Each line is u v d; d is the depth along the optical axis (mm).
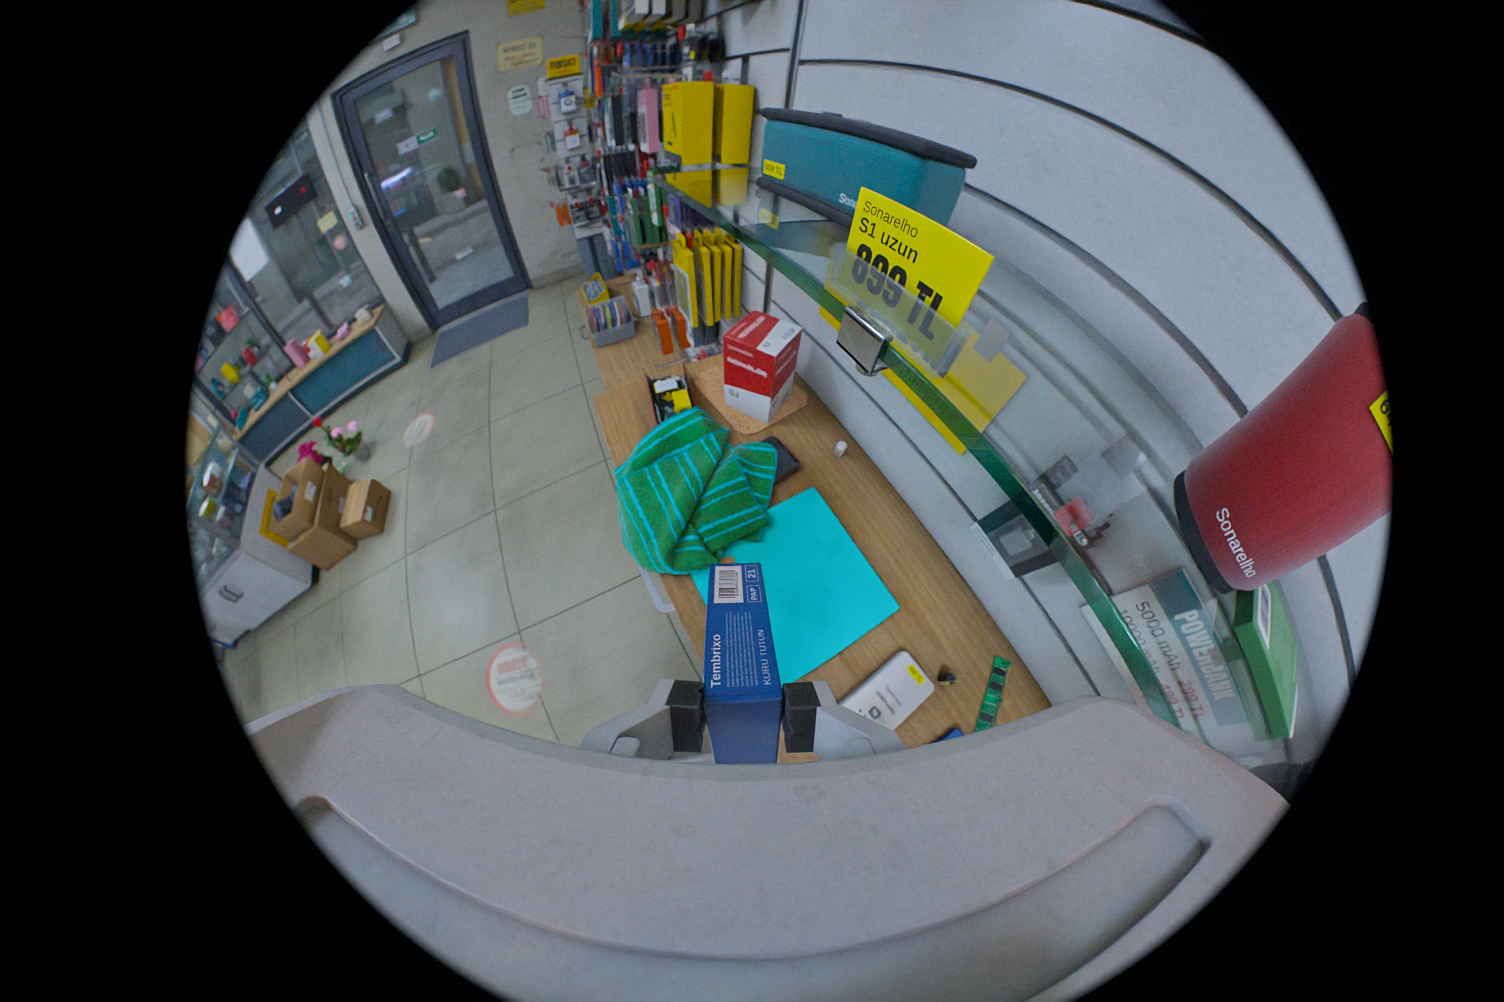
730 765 51
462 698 820
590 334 1345
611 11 274
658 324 879
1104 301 175
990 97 150
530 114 1148
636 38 383
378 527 1023
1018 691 366
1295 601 74
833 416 585
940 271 96
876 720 329
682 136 352
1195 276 108
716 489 456
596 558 1227
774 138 190
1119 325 173
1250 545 60
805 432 558
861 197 105
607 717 928
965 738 56
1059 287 202
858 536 470
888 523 487
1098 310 183
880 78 205
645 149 503
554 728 864
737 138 390
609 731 62
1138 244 133
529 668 955
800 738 83
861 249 119
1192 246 100
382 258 1148
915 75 180
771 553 438
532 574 1143
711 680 95
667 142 398
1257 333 83
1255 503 58
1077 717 53
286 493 630
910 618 415
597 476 1417
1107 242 152
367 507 966
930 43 146
